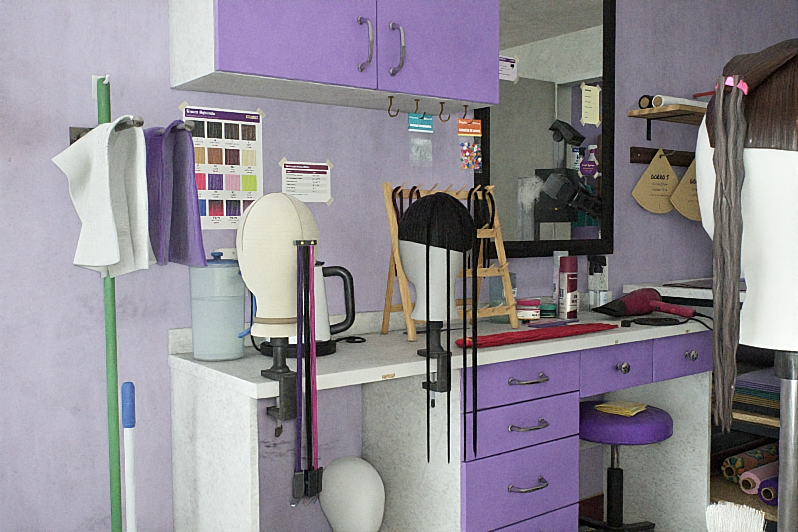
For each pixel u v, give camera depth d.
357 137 2.189
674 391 2.656
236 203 1.974
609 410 2.434
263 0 1.701
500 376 1.951
